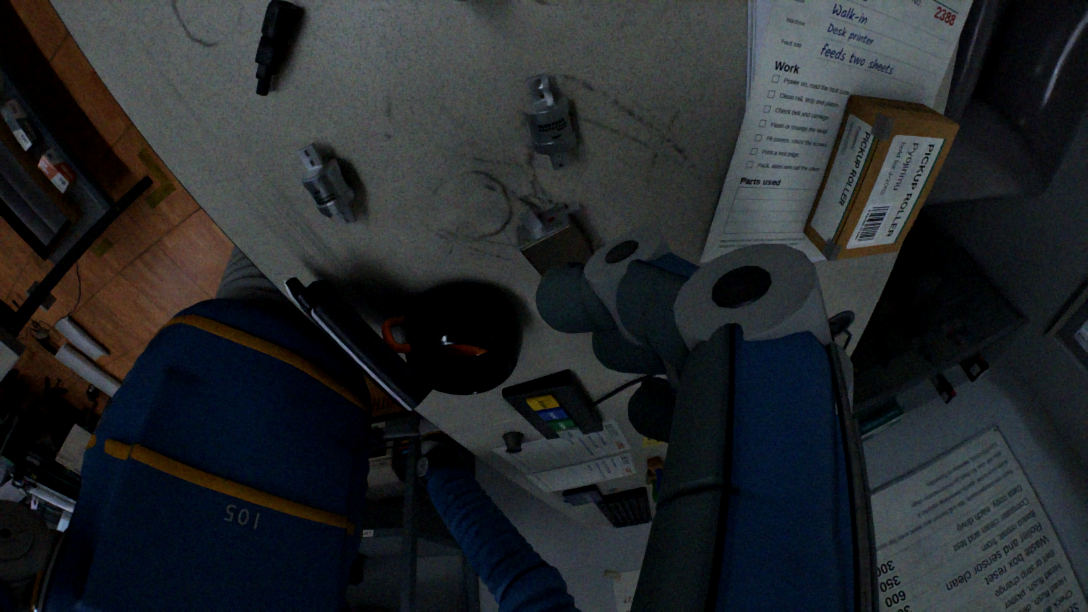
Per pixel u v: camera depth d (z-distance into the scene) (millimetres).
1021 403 896
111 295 1313
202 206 252
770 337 52
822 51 216
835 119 254
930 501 883
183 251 1239
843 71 226
